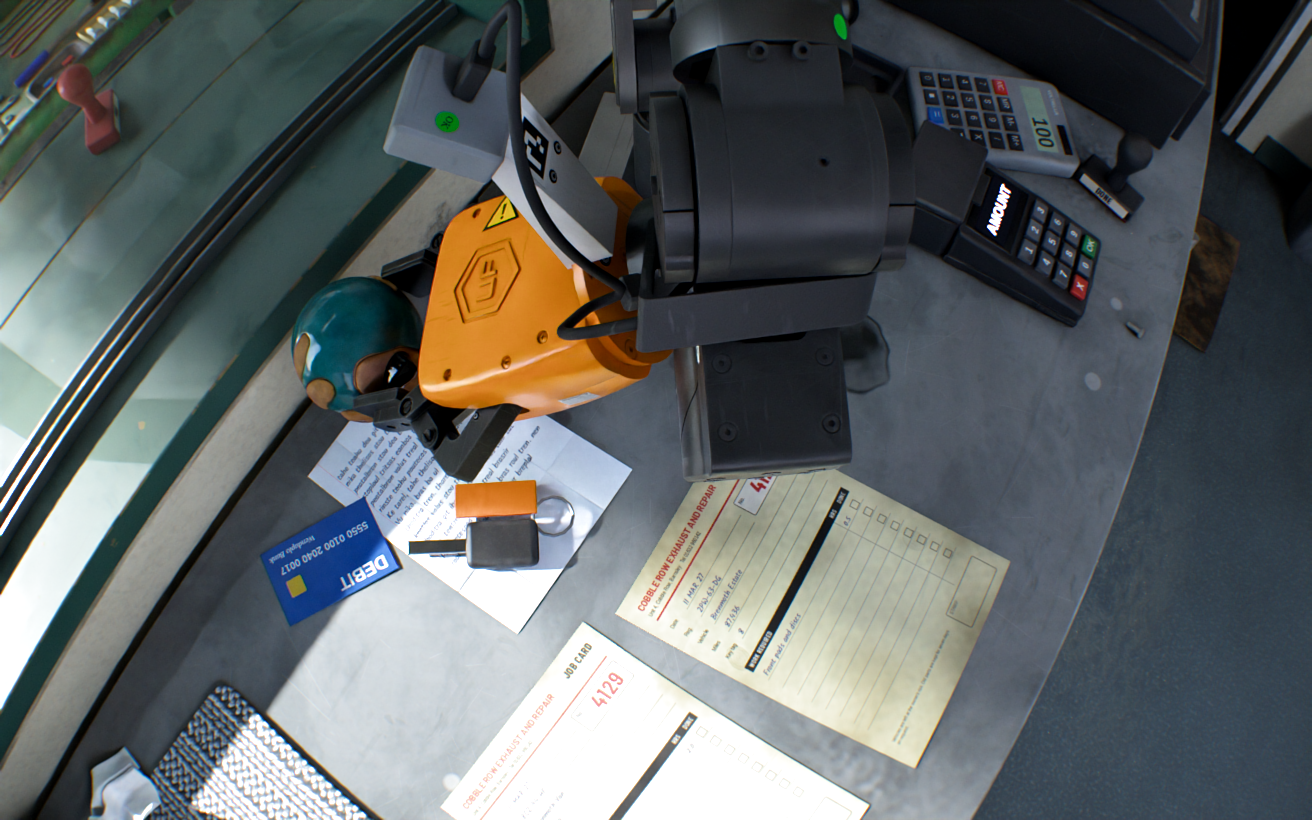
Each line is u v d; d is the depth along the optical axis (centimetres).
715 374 26.2
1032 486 50.6
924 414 52.9
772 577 48.8
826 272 23.1
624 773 44.1
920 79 63.6
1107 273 57.3
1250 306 163.2
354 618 48.0
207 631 47.4
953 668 45.9
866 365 54.3
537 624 47.9
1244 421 151.0
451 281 37.0
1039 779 124.0
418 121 22.9
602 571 49.2
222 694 45.3
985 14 63.1
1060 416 52.5
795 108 20.9
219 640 47.2
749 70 20.9
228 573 49.0
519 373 32.9
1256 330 160.5
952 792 42.7
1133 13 53.8
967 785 42.9
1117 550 141.1
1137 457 148.7
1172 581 137.6
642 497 51.0
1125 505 144.7
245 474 53.0
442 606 48.3
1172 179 61.4
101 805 40.5
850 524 49.9
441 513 50.7
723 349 26.3
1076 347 54.7
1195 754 122.3
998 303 56.2
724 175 20.6
